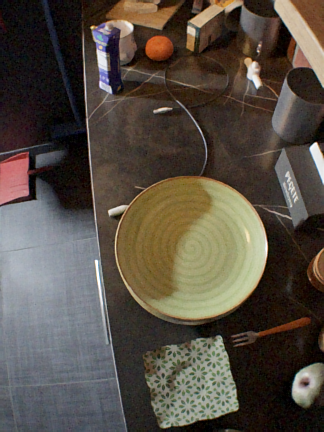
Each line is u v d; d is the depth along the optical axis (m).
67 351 1.404
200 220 0.592
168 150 0.713
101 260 0.625
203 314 0.516
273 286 0.602
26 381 1.346
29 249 1.583
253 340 0.563
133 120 0.744
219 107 0.757
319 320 0.575
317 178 0.606
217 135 0.727
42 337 1.426
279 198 0.669
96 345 1.416
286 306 0.588
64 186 1.709
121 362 0.555
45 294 1.501
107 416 1.296
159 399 0.474
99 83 0.772
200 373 0.492
